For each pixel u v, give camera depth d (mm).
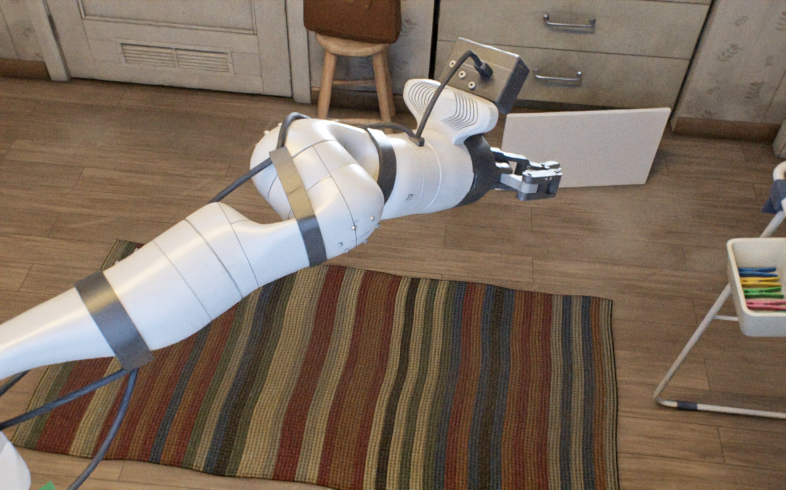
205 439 2076
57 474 2014
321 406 2154
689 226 2653
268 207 2653
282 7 2757
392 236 2583
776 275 1515
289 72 2946
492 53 734
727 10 2613
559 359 2279
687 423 2162
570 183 2748
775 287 1495
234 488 2000
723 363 2295
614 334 2350
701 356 2309
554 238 2599
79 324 530
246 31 2845
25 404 2141
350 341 2298
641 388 2230
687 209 2706
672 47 2749
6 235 2535
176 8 2817
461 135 711
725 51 2719
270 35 2842
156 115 2948
